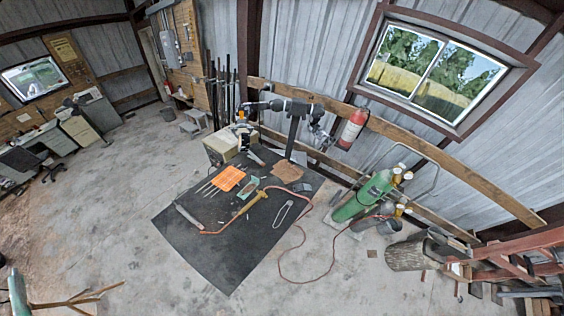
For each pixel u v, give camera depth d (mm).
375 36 717
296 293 1128
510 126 562
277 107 1025
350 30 817
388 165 1494
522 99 430
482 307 851
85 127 1802
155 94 3237
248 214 836
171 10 1103
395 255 1265
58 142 1446
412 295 1087
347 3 671
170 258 1176
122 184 1617
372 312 998
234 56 1529
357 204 1222
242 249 698
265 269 1262
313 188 1009
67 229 1025
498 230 946
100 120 2084
